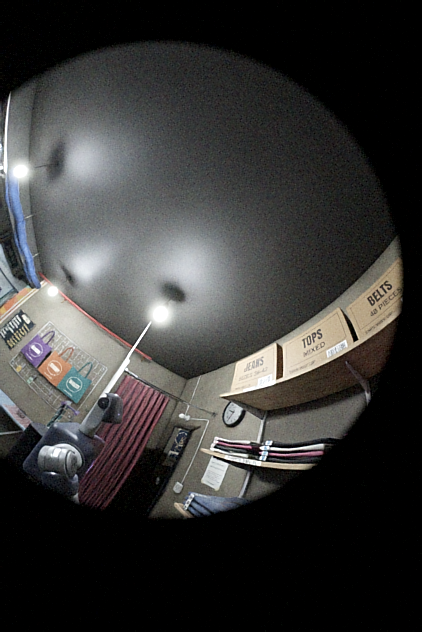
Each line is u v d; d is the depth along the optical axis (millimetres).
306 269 702
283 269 777
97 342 2158
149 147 707
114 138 730
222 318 1192
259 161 542
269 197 618
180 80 409
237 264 901
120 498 745
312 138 346
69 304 2365
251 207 689
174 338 1631
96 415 488
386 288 201
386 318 176
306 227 595
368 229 382
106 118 654
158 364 2253
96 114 648
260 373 658
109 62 377
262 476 334
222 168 641
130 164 807
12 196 1080
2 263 4923
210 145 593
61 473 171
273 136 439
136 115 603
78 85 510
